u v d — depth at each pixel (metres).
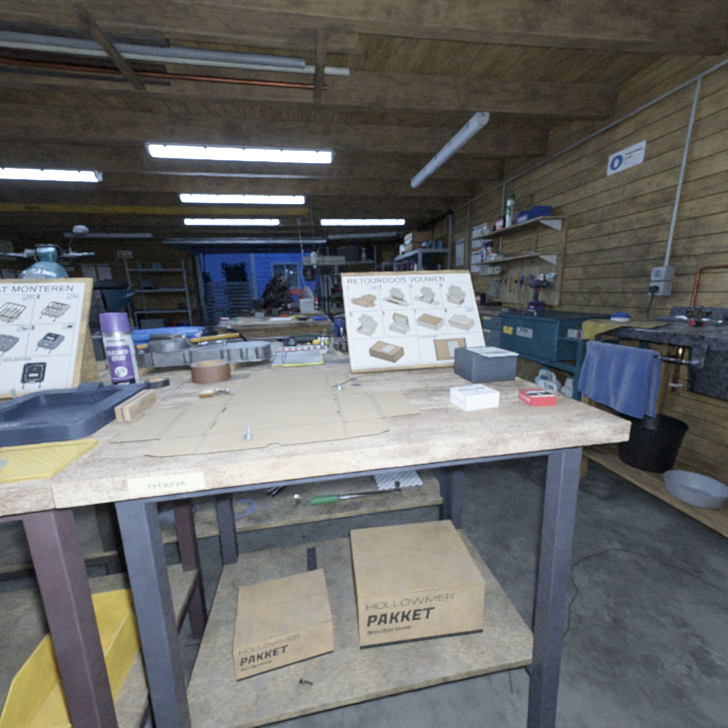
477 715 0.903
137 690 0.753
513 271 3.224
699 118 1.738
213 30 1.390
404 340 0.996
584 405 0.668
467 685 0.968
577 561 1.378
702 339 1.293
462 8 1.373
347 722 0.896
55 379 0.843
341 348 1.366
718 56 1.657
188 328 2.200
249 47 1.693
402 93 1.941
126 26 1.367
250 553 1.118
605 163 2.249
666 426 1.761
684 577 1.301
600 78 2.064
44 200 3.751
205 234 6.218
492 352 0.838
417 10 1.349
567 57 1.859
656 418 1.796
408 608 0.804
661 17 1.509
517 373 2.777
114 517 1.158
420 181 3.073
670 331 1.438
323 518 1.245
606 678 0.981
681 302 1.854
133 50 1.501
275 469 0.495
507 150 2.691
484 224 3.706
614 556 1.400
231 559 1.074
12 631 0.900
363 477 1.482
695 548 1.437
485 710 0.913
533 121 2.551
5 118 2.152
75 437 0.585
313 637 0.786
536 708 0.784
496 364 0.837
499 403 0.693
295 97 1.858
